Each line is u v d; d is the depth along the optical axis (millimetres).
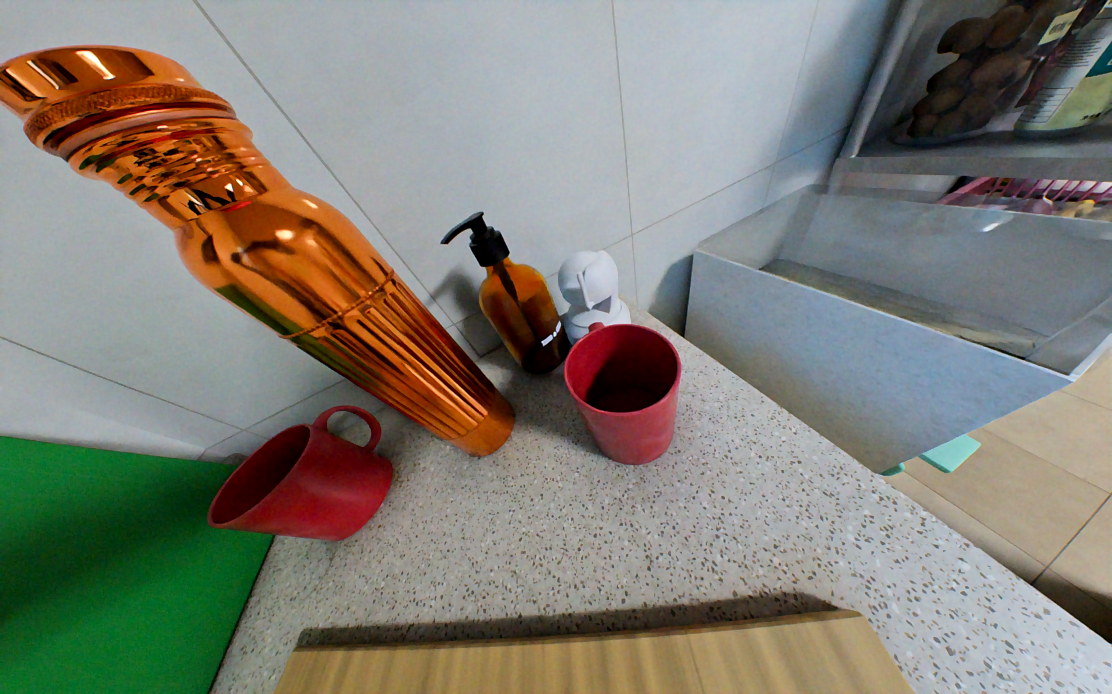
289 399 291
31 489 165
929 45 377
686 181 339
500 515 200
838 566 129
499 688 124
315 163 192
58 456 182
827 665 100
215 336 228
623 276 393
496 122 223
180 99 79
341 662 149
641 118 270
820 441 171
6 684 121
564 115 240
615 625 139
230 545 219
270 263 98
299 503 182
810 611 121
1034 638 95
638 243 368
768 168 387
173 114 78
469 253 279
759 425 190
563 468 213
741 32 260
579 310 278
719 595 135
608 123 260
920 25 348
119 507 188
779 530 146
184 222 89
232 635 191
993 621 102
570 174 274
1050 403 662
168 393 238
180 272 195
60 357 193
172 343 218
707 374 235
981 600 106
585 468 207
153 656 159
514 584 166
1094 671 85
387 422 322
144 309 198
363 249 129
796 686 99
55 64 63
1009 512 556
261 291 101
